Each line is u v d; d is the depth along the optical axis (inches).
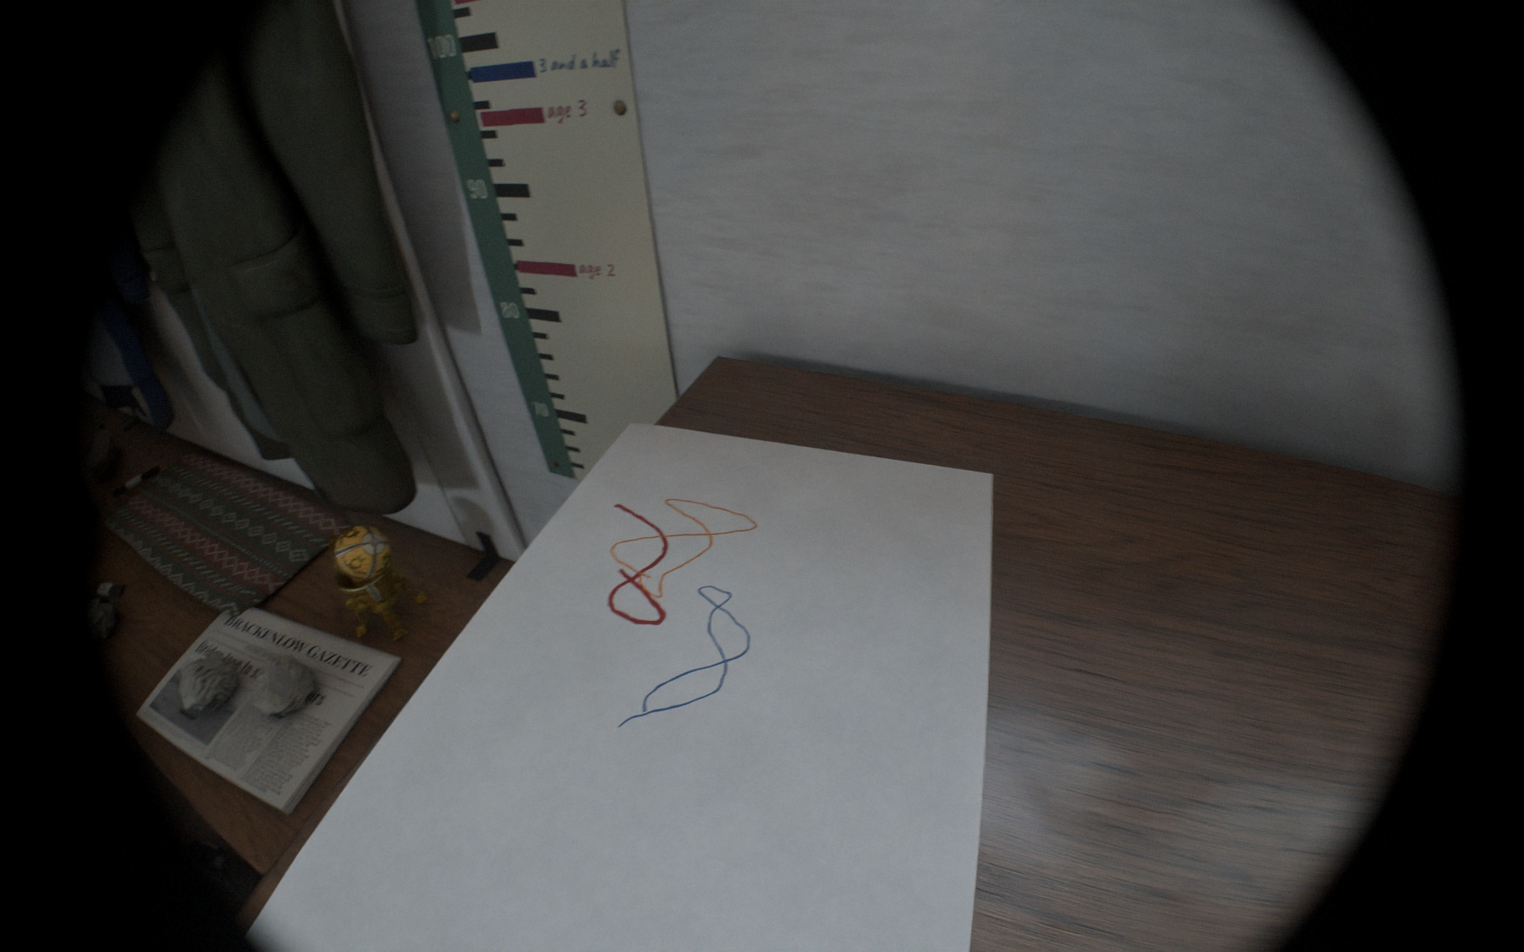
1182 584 9.89
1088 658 8.91
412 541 30.72
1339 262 10.65
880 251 14.37
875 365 16.23
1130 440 13.10
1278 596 9.52
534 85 14.87
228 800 19.67
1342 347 11.51
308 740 21.59
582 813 7.43
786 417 14.29
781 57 12.56
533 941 6.25
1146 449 12.83
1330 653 8.55
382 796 7.54
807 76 12.62
